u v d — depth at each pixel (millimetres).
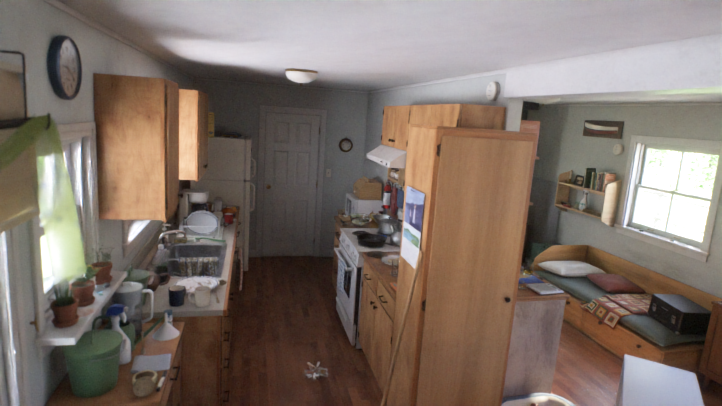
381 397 3267
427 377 2517
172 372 2107
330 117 6117
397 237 3920
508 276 2525
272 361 3642
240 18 1816
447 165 2310
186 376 2489
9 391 1447
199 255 3618
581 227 5604
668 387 2253
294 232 6294
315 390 3296
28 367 1547
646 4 1226
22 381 1483
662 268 4470
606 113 5244
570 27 1570
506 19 1525
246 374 3435
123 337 1964
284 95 5917
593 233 5403
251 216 6101
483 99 3090
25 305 1521
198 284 2764
